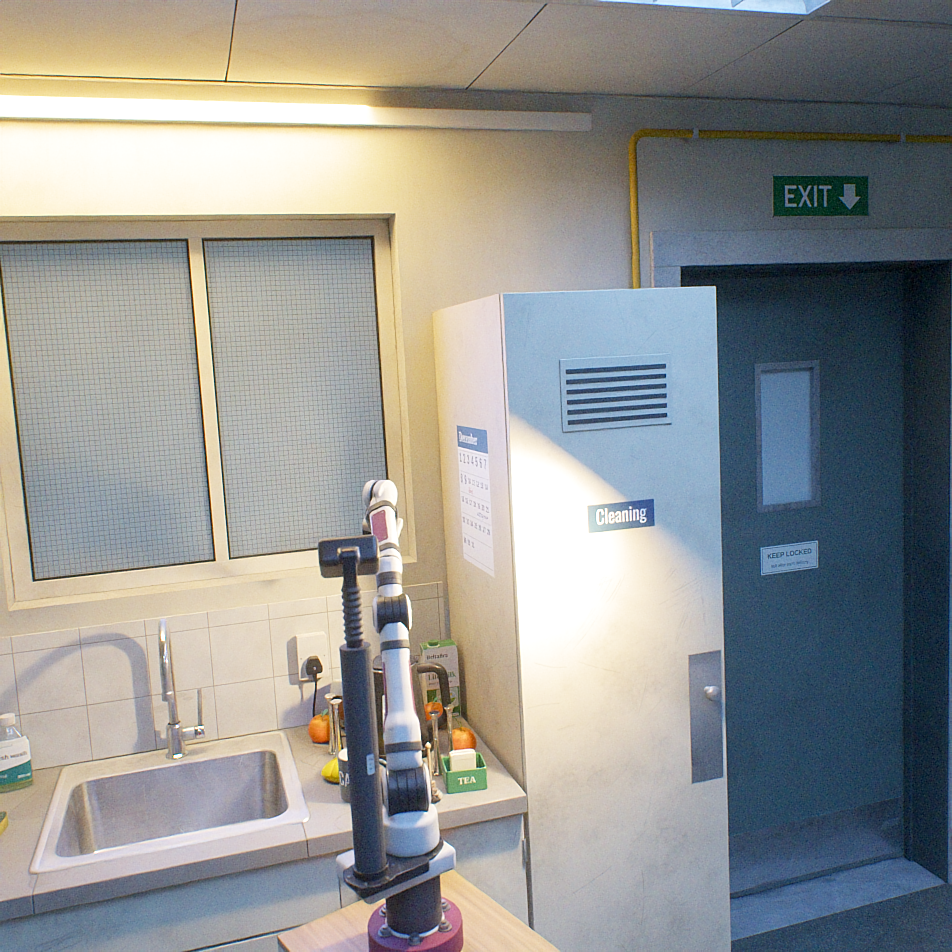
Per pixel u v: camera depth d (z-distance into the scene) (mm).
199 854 1773
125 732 2258
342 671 1471
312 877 1848
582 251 2507
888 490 3104
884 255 2778
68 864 1755
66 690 2208
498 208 2425
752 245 2641
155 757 2236
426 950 1552
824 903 3026
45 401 2241
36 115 2059
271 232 2340
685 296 1986
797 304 2929
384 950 1564
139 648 2249
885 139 2705
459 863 1941
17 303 2202
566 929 2047
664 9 1865
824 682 3100
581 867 2043
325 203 2291
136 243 2268
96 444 2285
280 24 1841
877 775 3205
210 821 2221
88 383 2266
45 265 2213
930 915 2940
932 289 2943
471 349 2092
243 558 2411
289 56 2030
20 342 2212
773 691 3042
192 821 2209
